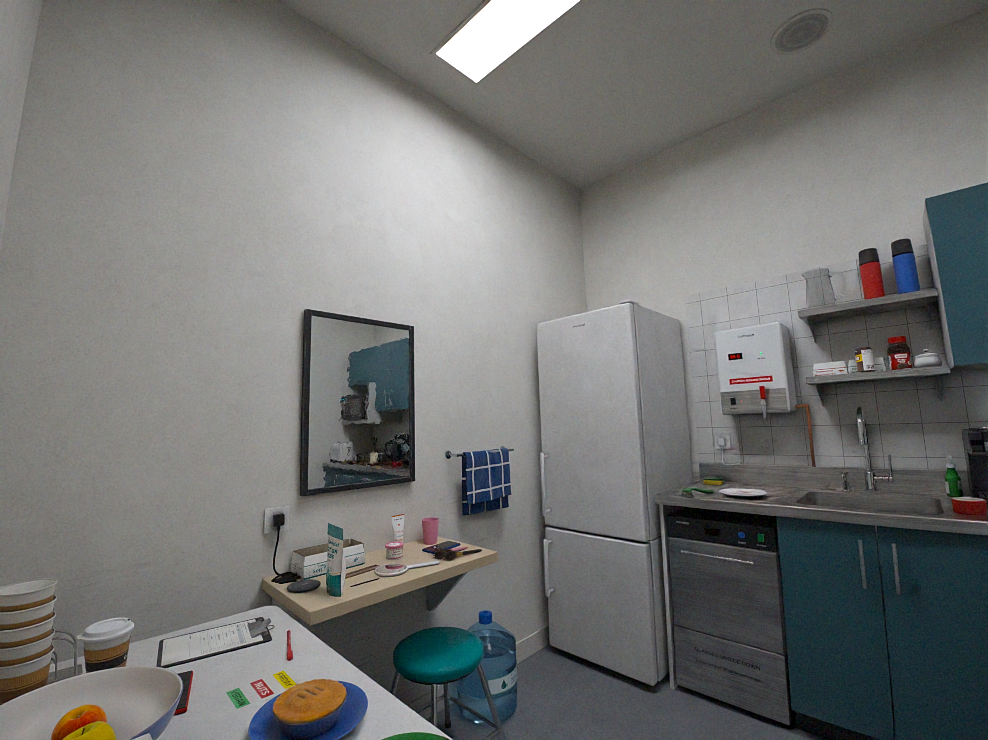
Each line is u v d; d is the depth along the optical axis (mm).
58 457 1136
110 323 1248
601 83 2228
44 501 1106
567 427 2374
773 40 1960
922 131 1916
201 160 1467
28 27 1053
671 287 2718
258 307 1553
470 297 2322
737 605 1819
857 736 1539
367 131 1969
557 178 3069
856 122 2095
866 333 2018
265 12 1680
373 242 1929
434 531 1841
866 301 1863
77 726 636
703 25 1890
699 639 1914
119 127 1308
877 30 1903
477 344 2320
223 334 1463
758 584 1771
